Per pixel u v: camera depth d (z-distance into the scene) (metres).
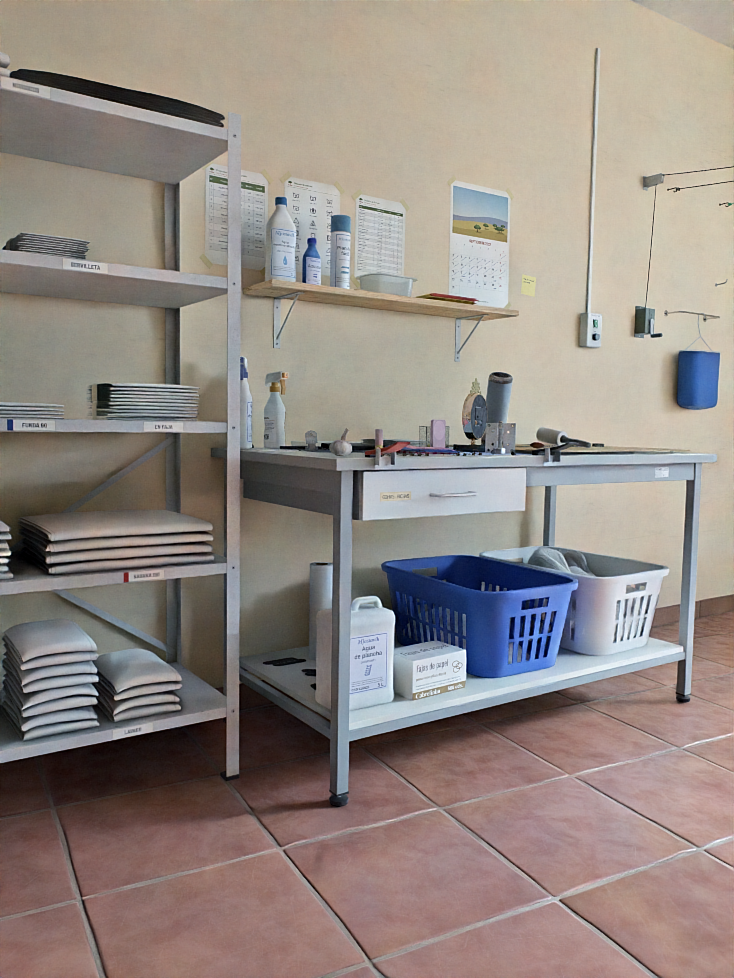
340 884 1.650
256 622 2.643
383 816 1.939
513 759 2.283
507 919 1.543
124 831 1.848
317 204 2.651
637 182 3.530
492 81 3.029
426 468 2.016
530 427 3.277
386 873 1.694
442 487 2.075
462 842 1.824
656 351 3.691
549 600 2.414
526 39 3.108
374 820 1.919
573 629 2.670
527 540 3.316
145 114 1.869
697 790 2.107
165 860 1.729
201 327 2.461
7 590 1.779
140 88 2.305
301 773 2.169
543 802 2.025
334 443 1.999
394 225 2.828
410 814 1.954
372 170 2.762
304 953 1.434
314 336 2.684
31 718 1.867
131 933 1.482
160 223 2.366
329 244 2.688
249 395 2.414
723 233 3.909
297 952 1.436
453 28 2.909
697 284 3.824
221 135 1.975
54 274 1.854
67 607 2.300
